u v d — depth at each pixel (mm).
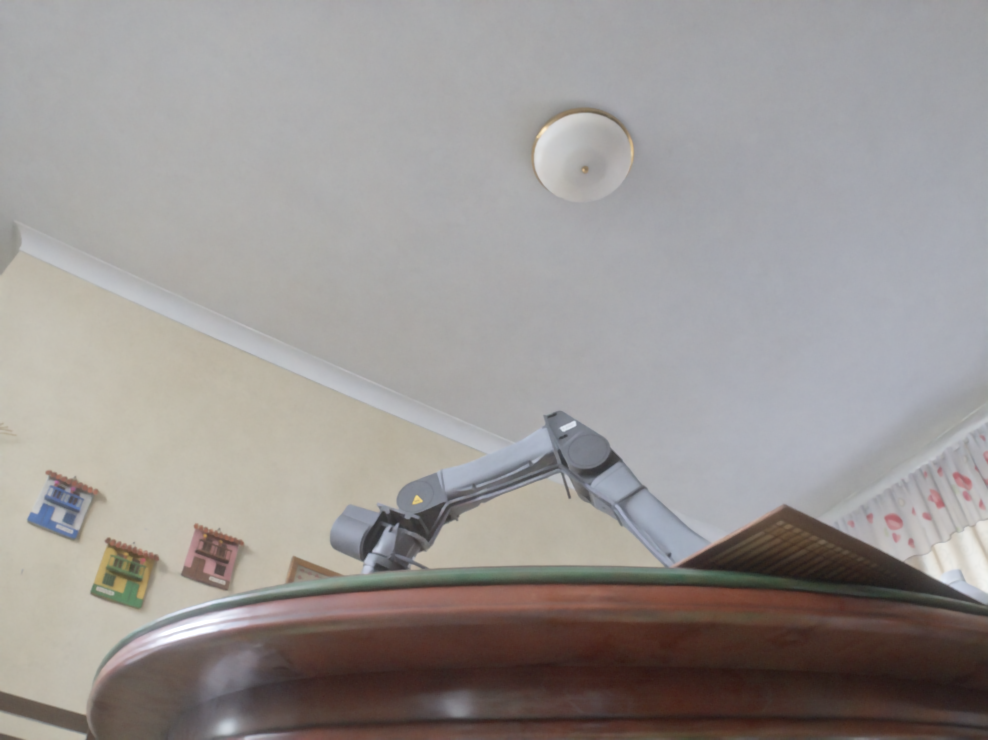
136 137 2134
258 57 1973
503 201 2338
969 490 2859
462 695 482
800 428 3152
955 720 546
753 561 510
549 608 440
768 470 3367
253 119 2113
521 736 460
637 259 2503
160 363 2445
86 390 2200
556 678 488
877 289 2589
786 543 491
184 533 2115
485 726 464
